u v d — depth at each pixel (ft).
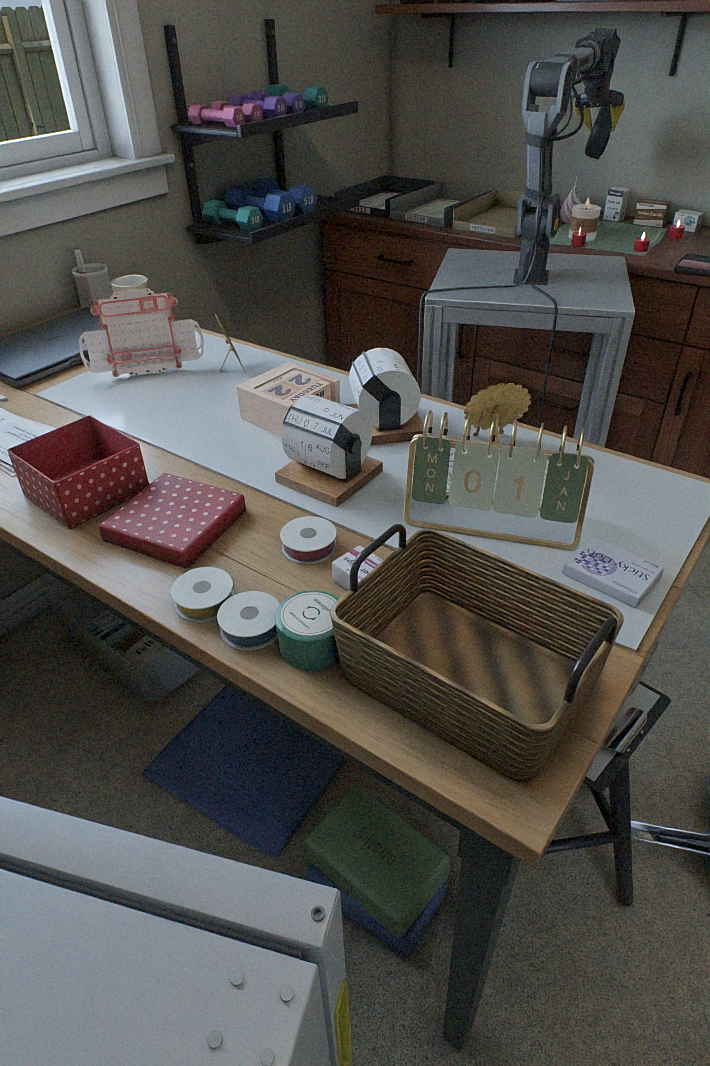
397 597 2.709
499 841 2.119
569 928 4.166
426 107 7.816
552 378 6.940
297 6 6.455
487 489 3.074
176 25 5.553
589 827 4.663
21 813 1.785
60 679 5.784
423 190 7.542
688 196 6.754
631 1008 3.831
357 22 7.144
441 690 2.156
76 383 4.532
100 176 5.361
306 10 6.556
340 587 2.945
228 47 6.012
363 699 2.478
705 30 6.043
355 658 2.388
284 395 3.894
